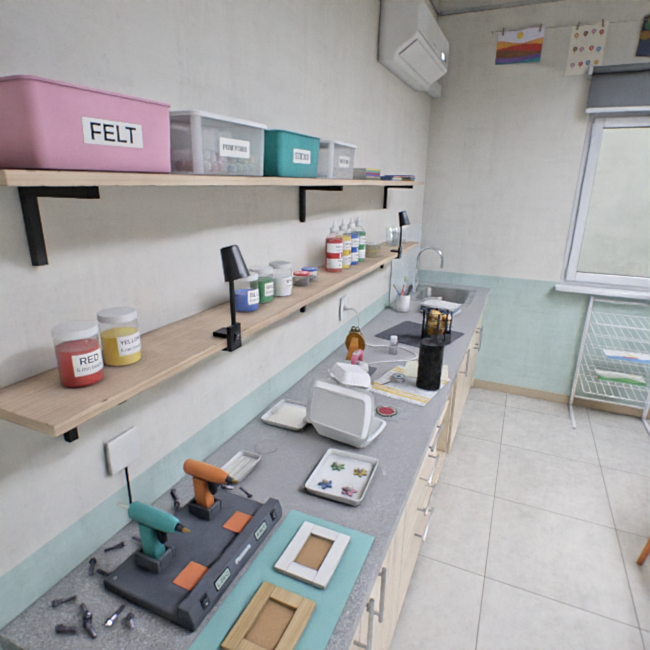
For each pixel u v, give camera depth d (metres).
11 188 0.757
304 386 1.850
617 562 2.128
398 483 1.262
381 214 2.687
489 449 3.018
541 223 3.385
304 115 1.653
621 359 3.115
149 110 0.764
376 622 1.287
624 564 2.118
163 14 0.999
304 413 1.623
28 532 0.870
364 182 1.740
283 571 0.961
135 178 0.736
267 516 1.070
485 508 2.469
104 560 0.993
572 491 2.617
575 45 2.999
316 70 1.691
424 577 2.030
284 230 1.633
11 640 0.818
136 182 0.739
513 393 3.813
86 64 0.849
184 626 0.842
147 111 0.761
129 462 1.063
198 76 1.125
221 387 1.402
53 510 0.914
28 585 0.886
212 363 1.342
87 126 0.672
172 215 1.108
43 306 0.836
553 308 3.511
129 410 1.066
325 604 0.896
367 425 1.364
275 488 1.234
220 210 1.278
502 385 3.833
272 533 1.076
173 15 1.026
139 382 0.807
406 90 2.815
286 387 1.823
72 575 0.954
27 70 0.755
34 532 0.882
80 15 0.826
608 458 2.939
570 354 3.552
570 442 3.116
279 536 1.065
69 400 0.738
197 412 1.307
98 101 0.680
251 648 0.797
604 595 1.955
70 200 0.857
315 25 1.637
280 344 1.725
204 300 1.267
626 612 1.879
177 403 1.221
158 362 0.896
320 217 1.901
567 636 1.775
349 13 1.891
